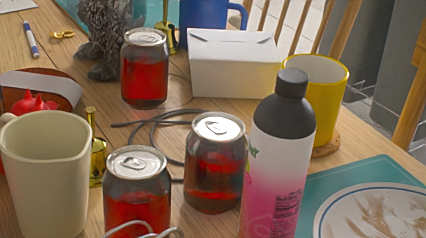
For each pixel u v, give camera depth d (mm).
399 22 1797
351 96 2084
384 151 747
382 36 1984
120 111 782
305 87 453
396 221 616
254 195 499
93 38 843
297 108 458
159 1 1109
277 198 490
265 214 501
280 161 469
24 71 777
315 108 693
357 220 610
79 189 545
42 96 728
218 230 602
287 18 3046
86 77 853
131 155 541
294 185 486
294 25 2973
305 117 459
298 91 451
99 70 845
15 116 566
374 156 725
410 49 1788
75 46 936
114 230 486
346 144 754
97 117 765
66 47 931
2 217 595
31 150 579
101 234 585
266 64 797
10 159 507
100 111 778
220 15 914
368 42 1961
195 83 812
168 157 695
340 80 688
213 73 804
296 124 455
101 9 810
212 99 826
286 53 2688
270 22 2986
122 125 751
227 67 799
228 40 836
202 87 818
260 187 490
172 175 674
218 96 829
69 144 582
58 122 574
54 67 872
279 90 456
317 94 682
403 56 1817
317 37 1285
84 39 960
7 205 611
